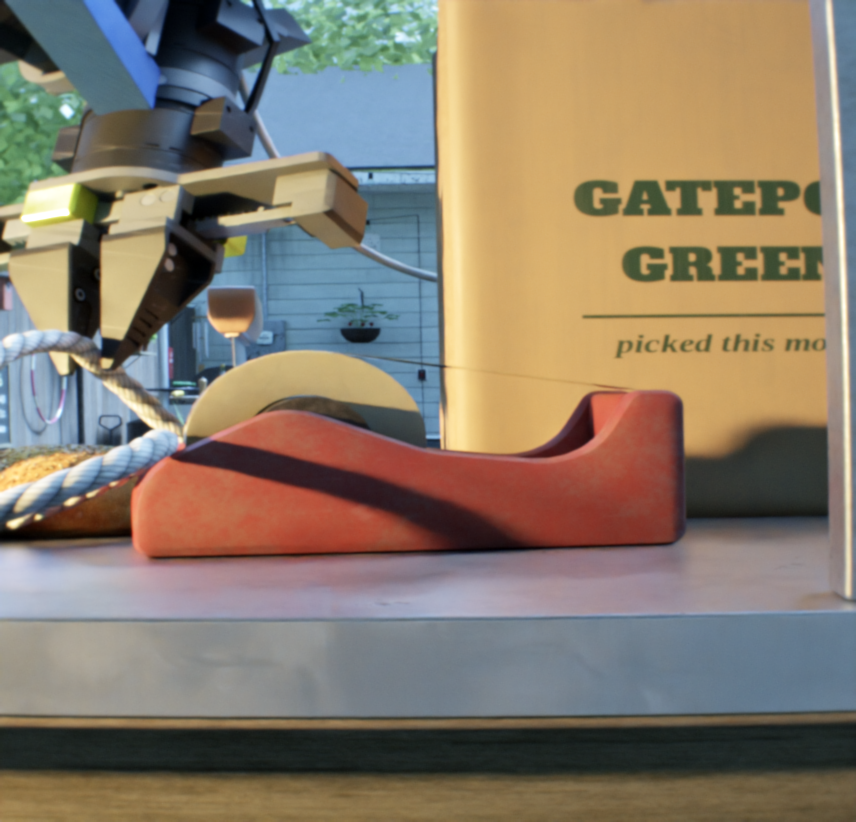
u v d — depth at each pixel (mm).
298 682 366
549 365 626
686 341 627
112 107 668
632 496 518
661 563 468
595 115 624
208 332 14716
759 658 362
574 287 626
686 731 405
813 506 628
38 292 643
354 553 510
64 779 412
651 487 519
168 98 670
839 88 372
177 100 672
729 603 378
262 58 761
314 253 14660
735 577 430
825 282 391
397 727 368
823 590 398
